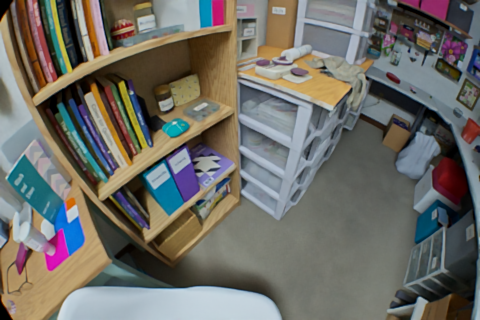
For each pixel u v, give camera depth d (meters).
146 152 0.555
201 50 0.670
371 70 1.572
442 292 0.687
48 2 0.130
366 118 2.156
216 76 0.706
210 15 0.451
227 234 1.147
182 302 0.493
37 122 0.210
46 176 0.333
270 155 0.936
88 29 0.264
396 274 0.889
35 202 0.280
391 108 1.854
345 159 1.665
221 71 0.672
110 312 0.268
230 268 0.991
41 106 0.235
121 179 0.472
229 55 0.600
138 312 0.357
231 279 0.944
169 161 0.625
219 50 0.614
